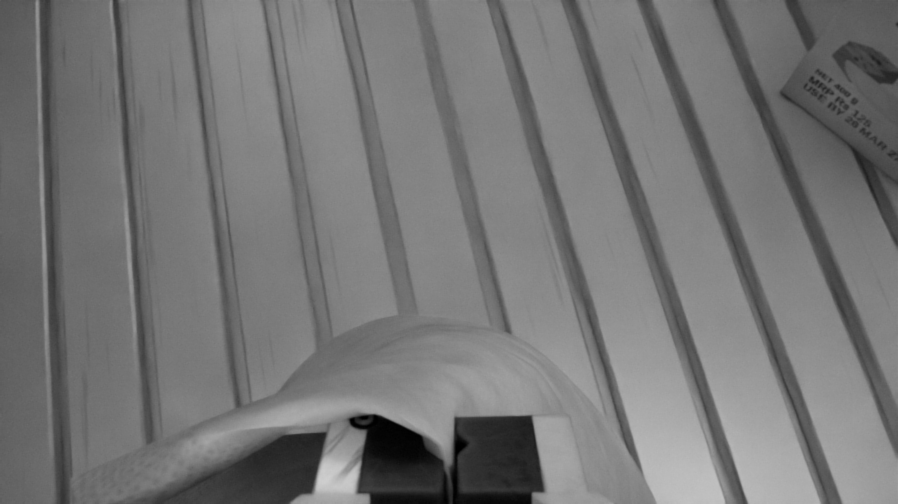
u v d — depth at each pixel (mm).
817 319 420
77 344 413
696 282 427
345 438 93
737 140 459
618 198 445
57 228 450
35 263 429
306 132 459
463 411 105
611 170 451
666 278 434
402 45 481
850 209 443
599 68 477
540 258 432
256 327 417
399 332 218
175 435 106
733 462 393
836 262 432
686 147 457
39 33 485
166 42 482
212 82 471
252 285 425
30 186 446
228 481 155
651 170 451
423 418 91
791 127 462
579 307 434
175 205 442
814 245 448
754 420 400
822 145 458
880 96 415
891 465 392
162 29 485
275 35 498
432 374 109
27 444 394
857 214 442
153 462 101
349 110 465
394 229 450
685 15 490
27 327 416
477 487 85
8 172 449
